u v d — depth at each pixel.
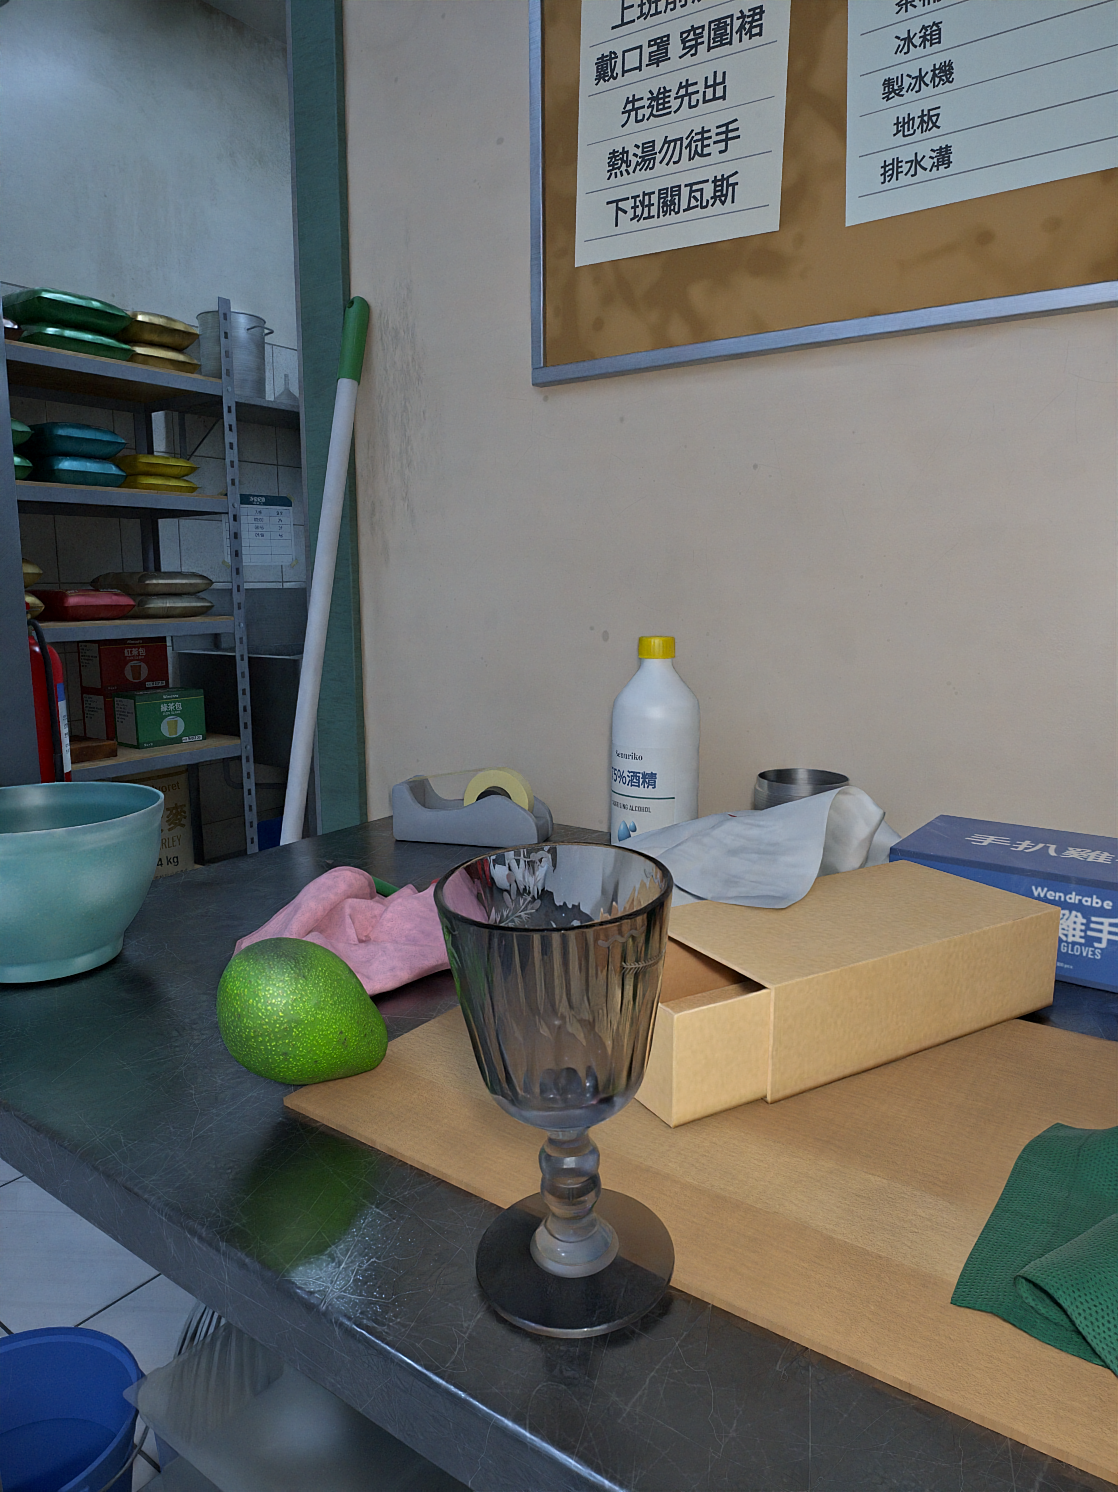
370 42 1.060
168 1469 0.854
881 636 0.825
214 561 3.236
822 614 0.852
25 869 0.569
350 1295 0.342
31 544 2.740
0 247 2.593
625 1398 0.297
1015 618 0.761
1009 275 0.720
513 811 0.918
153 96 2.902
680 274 0.873
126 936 0.696
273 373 3.359
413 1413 0.313
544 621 1.027
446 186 1.026
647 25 0.857
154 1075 0.497
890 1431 0.284
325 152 1.099
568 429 0.978
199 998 0.591
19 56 2.579
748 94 0.814
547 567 1.016
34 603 2.391
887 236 0.767
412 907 0.683
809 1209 0.383
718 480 0.892
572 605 1.004
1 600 1.873
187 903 0.769
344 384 1.096
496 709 1.081
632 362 0.907
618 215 0.900
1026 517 0.747
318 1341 0.338
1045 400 0.728
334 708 1.212
